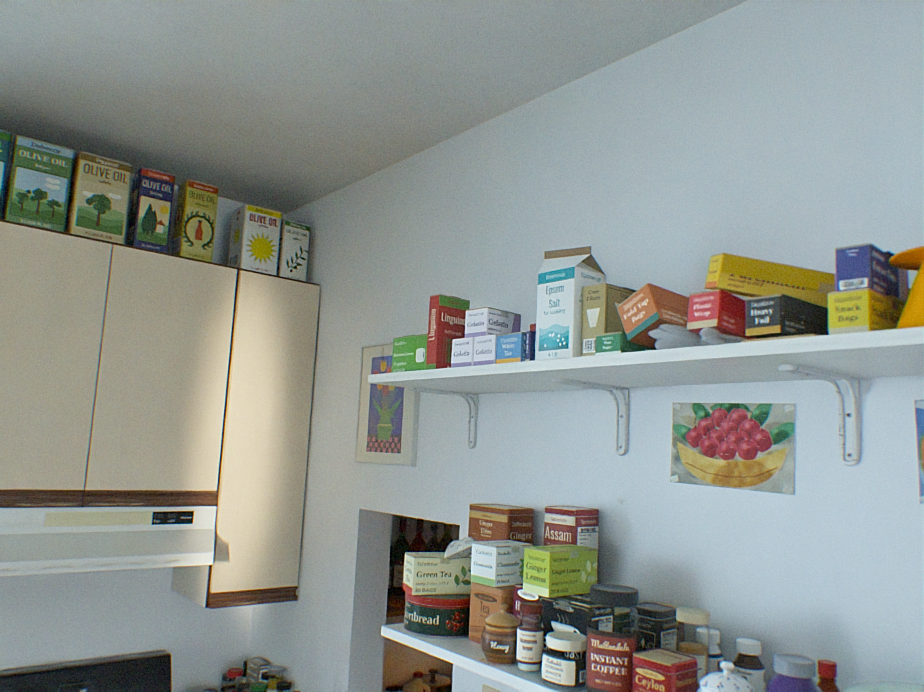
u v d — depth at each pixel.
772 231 1.304
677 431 1.399
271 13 1.521
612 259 1.576
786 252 1.280
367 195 2.394
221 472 2.290
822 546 1.173
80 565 1.887
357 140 2.130
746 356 0.993
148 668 2.333
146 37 1.636
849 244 1.199
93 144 2.258
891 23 1.192
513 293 1.801
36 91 1.924
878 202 1.173
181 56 1.710
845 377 1.134
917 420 1.090
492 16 1.492
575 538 1.443
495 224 1.885
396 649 3.026
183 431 2.214
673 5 1.427
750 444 1.284
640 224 1.530
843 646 1.131
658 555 1.400
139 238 2.223
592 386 1.432
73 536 1.989
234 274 2.352
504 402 1.778
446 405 1.947
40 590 2.235
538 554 1.325
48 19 1.585
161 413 2.177
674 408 1.409
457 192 2.025
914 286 0.884
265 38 1.616
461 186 2.015
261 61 1.715
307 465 2.476
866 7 1.226
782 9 1.343
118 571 2.378
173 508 2.183
